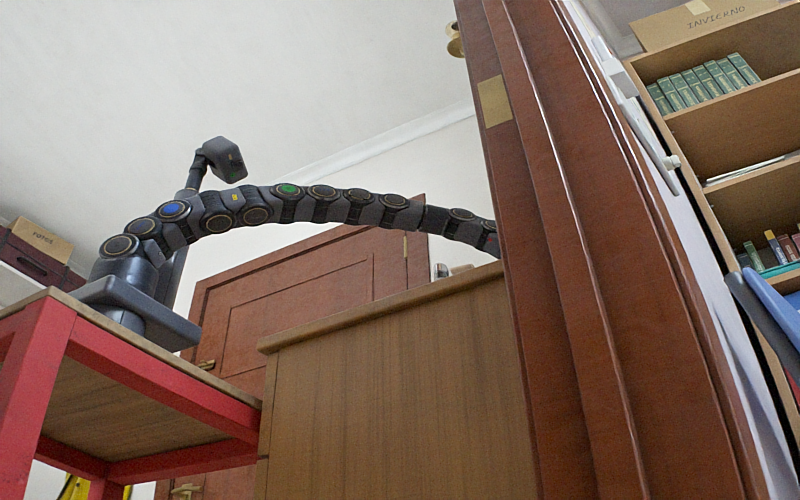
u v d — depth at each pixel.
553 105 0.726
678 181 1.448
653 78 1.863
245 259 2.723
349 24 2.307
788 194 1.415
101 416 0.884
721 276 1.214
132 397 0.835
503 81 0.803
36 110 2.532
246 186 1.139
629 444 0.433
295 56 2.408
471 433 0.657
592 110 0.689
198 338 1.024
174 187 2.918
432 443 0.672
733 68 1.712
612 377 0.473
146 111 2.577
